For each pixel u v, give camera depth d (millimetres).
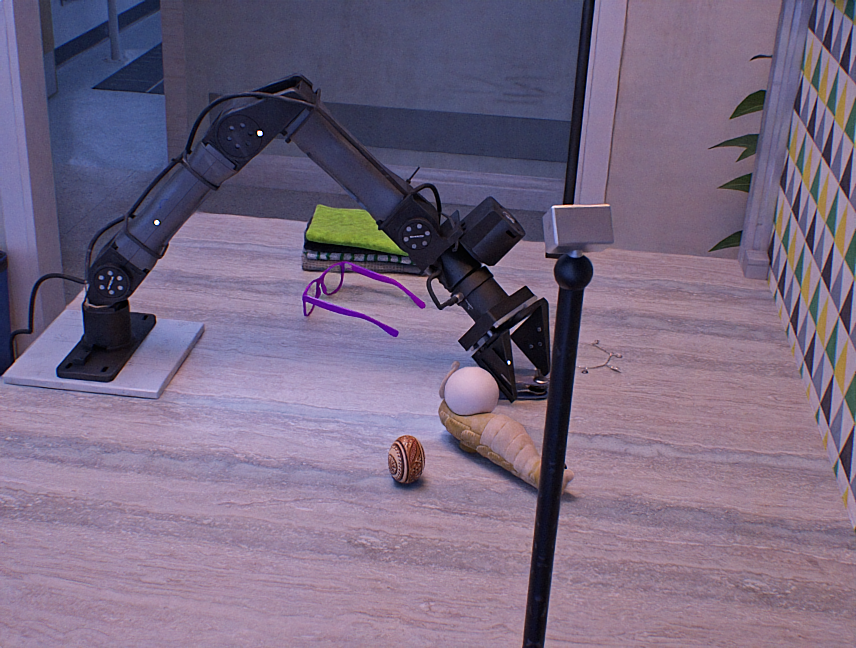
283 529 1271
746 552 1271
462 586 1198
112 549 1227
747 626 1162
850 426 1371
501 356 1516
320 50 4447
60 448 1396
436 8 4327
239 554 1229
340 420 1483
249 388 1546
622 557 1253
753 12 2630
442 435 1461
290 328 1710
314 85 4505
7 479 1333
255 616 1143
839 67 1590
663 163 2797
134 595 1163
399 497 1336
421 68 4426
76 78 6043
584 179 2825
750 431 1503
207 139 1456
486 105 4452
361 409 1510
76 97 5727
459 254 1541
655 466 1418
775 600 1200
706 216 2837
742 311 1833
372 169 1481
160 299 1779
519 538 1276
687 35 2669
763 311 1837
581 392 1576
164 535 1253
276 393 1537
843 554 1275
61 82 5961
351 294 1826
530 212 4561
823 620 1175
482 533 1281
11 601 1147
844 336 1435
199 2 4431
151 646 1099
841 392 1425
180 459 1386
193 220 2078
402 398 1540
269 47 4467
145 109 5594
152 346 1613
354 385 1566
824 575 1241
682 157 2785
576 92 1894
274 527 1274
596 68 2714
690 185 2810
